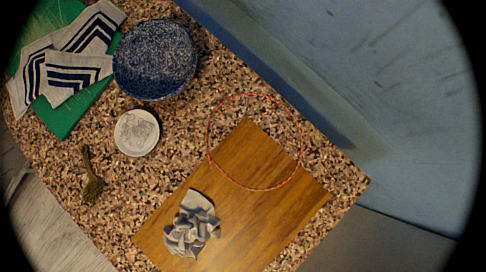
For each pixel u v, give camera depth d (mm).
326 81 425
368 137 466
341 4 258
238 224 409
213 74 440
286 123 430
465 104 215
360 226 855
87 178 418
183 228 381
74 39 432
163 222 408
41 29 438
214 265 401
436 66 218
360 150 547
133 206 413
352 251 781
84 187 410
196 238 373
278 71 550
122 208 412
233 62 442
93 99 424
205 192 414
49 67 410
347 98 415
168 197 415
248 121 428
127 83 371
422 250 530
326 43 339
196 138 427
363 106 395
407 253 569
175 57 423
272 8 368
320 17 303
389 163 478
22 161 999
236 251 403
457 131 255
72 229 1210
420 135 327
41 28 439
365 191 768
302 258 404
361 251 741
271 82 642
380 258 644
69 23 439
